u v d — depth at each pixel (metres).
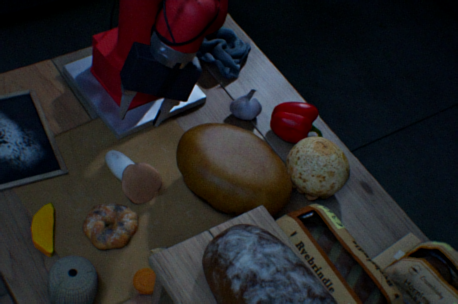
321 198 1.435
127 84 1.257
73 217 1.327
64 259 1.191
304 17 3.086
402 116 2.810
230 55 1.624
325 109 2.770
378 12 3.184
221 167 1.318
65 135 1.441
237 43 1.647
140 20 1.369
